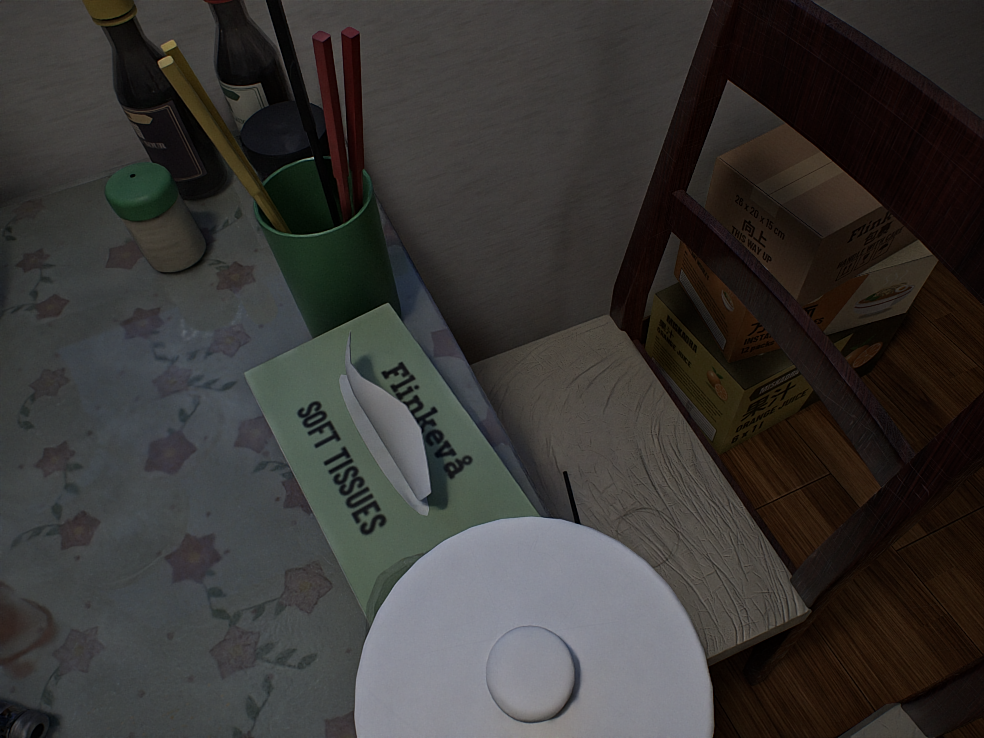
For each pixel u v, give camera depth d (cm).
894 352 142.9
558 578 23.2
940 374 139.3
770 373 116.8
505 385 89.6
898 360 141.8
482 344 126.1
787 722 106.8
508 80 88.4
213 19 69.5
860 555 63.1
